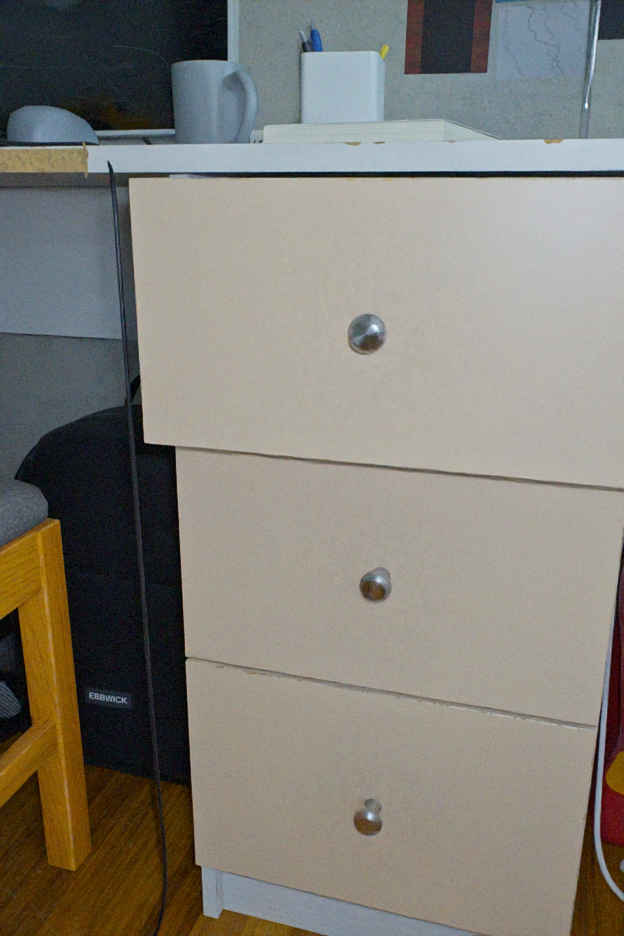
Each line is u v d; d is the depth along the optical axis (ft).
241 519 2.162
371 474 2.019
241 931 2.659
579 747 2.079
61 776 2.766
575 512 1.902
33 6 3.150
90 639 3.141
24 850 2.985
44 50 3.179
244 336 1.831
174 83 2.713
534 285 1.624
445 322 1.695
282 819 2.426
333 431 1.838
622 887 2.843
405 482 2.000
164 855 2.507
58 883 2.841
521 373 1.682
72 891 2.809
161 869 2.904
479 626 2.058
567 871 2.199
